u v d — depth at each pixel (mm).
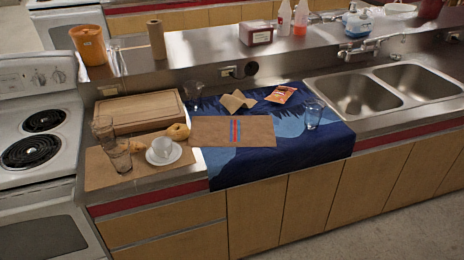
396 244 1899
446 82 1730
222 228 1496
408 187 1859
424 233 1958
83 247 1539
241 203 1420
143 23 3454
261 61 1701
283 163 1288
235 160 1211
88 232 1463
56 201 1211
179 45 1810
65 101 1586
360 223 2025
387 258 1827
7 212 1170
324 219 1770
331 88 1822
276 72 1779
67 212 1343
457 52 2018
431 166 1787
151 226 1316
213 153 1249
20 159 1223
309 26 2042
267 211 1531
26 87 1453
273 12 3866
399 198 1912
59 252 1519
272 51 1716
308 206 1626
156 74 1551
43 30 3333
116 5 3271
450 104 1517
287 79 1753
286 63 1762
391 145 1539
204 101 1574
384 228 1992
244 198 1404
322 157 1349
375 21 2103
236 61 1651
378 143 1474
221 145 1286
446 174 1916
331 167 1473
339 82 1815
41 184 1226
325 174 1493
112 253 1344
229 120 1432
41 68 1442
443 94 1759
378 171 1633
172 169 1180
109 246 1309
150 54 1711
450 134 1634
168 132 1297
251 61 1678
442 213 2079
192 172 1167
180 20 3563
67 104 1573
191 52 1724
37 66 1434
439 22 2066
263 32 1742
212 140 1315
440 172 1871
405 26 2013
